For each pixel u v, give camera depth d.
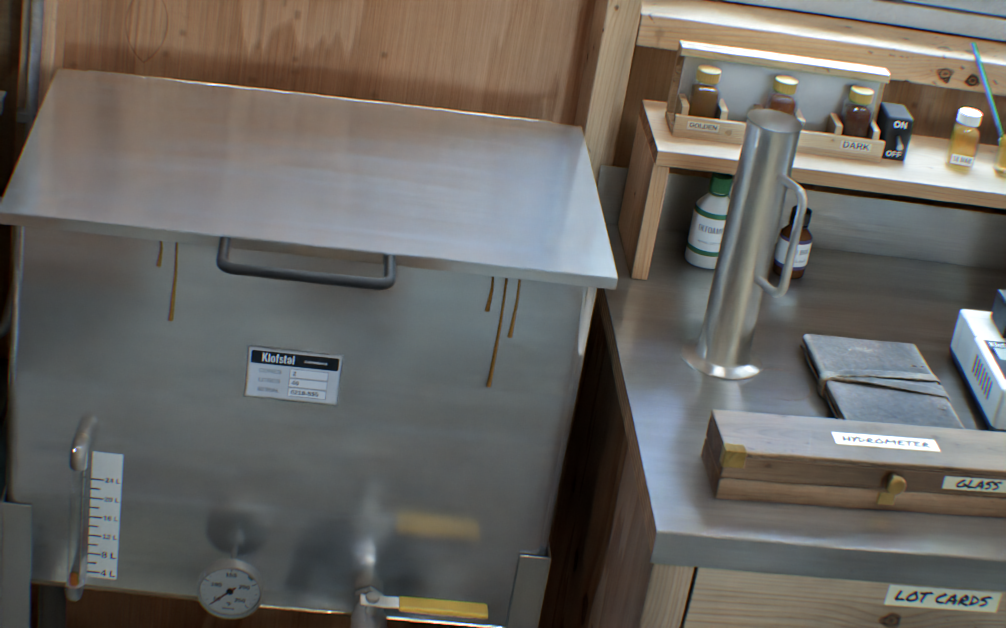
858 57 2.136
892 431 1.775
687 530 1.672
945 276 2.223
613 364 1.969
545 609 2.314
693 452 1.790
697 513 1.699
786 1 2.177
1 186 2.253
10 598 1.955
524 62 2.215
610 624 1.897
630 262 2.103
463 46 2.203
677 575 1.727
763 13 2.169
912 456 1.739
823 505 1.739
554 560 2.287
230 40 2.185
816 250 2.233
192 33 2.178
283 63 2.201
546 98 2.237
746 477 1.717
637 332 1.986
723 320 1.914
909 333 2.077
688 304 2.060
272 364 1.845
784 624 1.757
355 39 2.192
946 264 2.254
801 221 1.821
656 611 1.744
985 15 2.202
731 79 2.069
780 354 1.989
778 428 1.750
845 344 1.983
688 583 1.732
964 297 2.180
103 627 2.556
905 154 2.088
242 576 1.910
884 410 1.870
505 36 2.199
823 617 1.755
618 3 2.095
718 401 1.883
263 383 1.854
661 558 1.679
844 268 2.200
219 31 2.179
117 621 2.552
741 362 1.938
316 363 1.847
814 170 2.033
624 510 1.891
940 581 1.708
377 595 1.918
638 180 2.106
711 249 2.129
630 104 2.246
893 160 2.091
